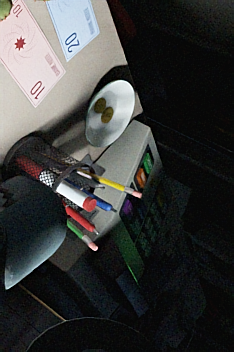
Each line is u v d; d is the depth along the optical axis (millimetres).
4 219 97
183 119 2555
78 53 761
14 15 648
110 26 787
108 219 833
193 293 1549
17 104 715
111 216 835
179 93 2423
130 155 888
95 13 752
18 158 749
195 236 2227
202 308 1667
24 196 103
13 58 675
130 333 57
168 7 1775
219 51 1740
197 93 2429
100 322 58
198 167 2502
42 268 923
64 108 789
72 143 838
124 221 877
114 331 57
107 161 893
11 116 716
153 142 934
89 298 890
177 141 2552
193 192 3500
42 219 102
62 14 705
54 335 56
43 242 101
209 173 2474
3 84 682
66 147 831
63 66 750
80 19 734
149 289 1058
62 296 1013
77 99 802
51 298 987
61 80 759
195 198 3565
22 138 747
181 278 1429
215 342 2253
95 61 795
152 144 931
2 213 98
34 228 100
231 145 2413
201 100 2363
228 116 2295
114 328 58
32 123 752
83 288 859
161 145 2585
